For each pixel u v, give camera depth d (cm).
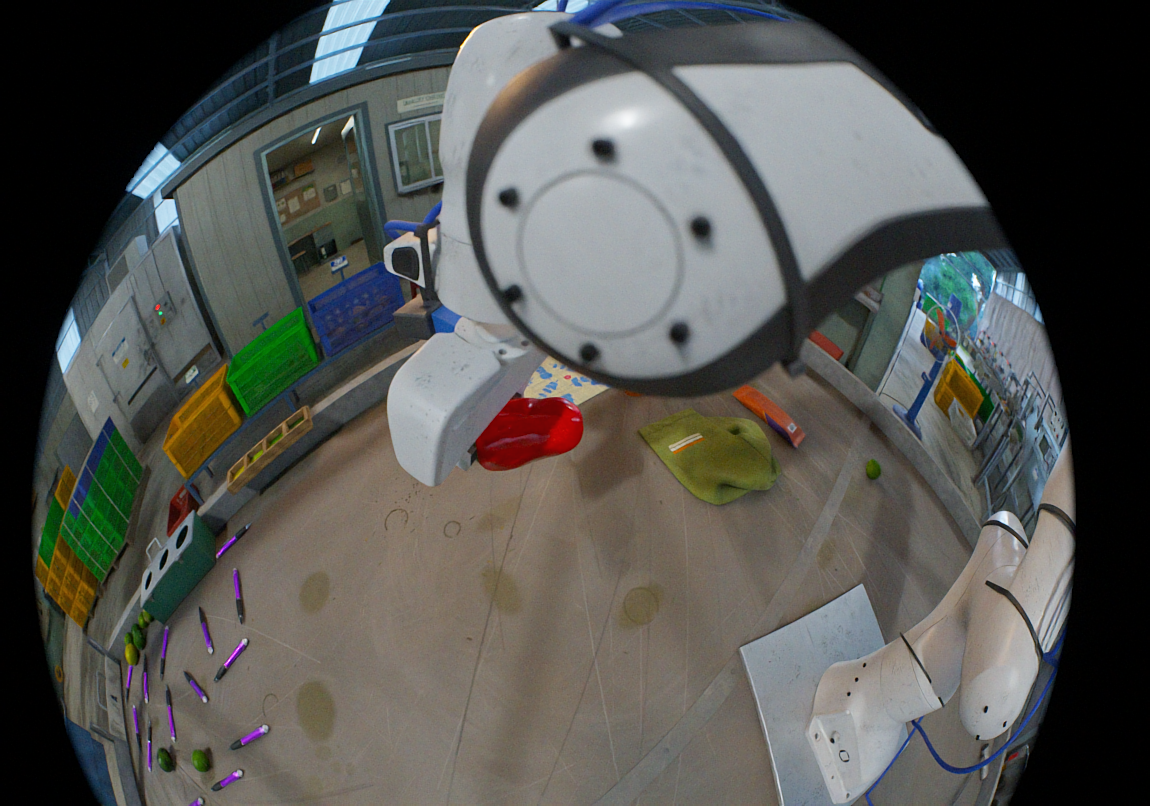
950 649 17.3
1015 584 6.9
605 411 72.7
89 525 84.8
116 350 124.3
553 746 41.1
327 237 437.0
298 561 56.4
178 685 39.3
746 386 76.1
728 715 41.2
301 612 51.0
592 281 6.0
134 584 126.6
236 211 134.7
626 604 51.1
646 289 5.8
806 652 43.2
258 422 202.9
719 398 75.2
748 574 52.3
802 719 37.9
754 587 51.0
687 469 63.4
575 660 47.1
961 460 165.1
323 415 70.6
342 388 72.9
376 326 187.4
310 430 70.1
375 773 38.2
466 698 44.6
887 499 58.8
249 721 39.3
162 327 191.0
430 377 19.7
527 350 23.3
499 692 45.1
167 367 234.4
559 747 41.0
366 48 156.4
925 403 207.2
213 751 34.2
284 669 45.3
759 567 52.7
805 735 36.6
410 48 220.7
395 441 22.0
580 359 7.6
